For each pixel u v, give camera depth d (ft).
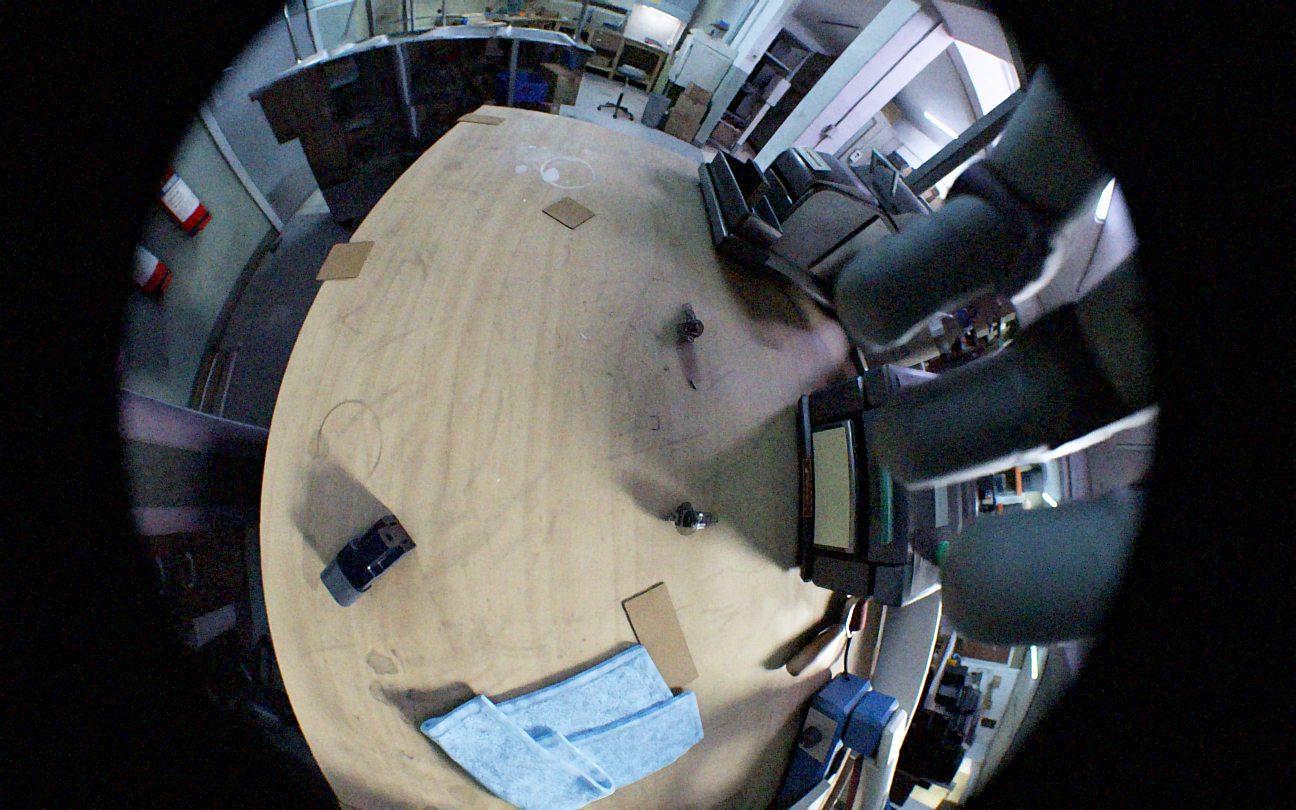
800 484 0.768
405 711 0.195
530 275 0.614
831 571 0.537
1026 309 3.720
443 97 1.566
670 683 0.434
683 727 0.373
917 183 0.801
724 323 0.824
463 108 1.942
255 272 1.493
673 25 6.052
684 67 5.283
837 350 1.138
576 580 0.461
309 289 2.126
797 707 0.508
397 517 0.360
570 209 0.725
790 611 0.620
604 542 0.507
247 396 1.339
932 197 5.737
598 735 0.312
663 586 0.516
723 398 0.731
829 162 0.692
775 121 9.610
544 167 0.754
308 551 0.237
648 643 0.458
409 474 0.395
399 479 0.383
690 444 0.650
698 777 0.315
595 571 0.481
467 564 0.392
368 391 0.394
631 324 0.684
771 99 5.511
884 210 0.721
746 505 0.663
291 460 0.268
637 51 7.741
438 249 0.531
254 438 0.711
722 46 4.270
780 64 4.368
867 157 8.141
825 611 0.675
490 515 0.440
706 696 0.448
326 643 0.177
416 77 1.134
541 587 0.431
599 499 0.531
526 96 2.049
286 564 0.193
